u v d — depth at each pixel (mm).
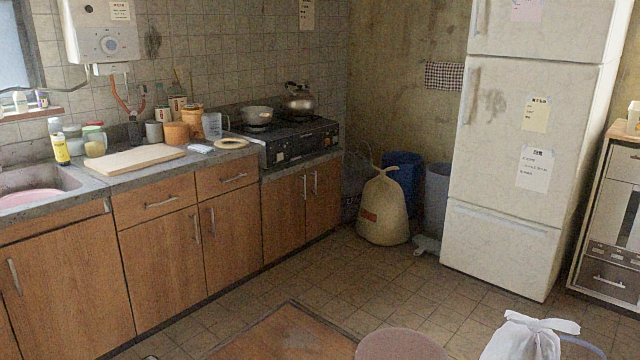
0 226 1303
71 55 1754
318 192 2580
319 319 2058
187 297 1989
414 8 2850
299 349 1869
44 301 1482
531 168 1977
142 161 1741
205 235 1982
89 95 1925
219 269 2104
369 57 3189
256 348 1870
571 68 1760
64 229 1477
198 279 2015
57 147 1696
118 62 1905
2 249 1339
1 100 1711
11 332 1419
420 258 2599
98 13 1749
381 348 1304
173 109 2180
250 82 2637
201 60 2332
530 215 2042
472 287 2323
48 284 1479
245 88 2619
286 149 2253
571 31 1723
